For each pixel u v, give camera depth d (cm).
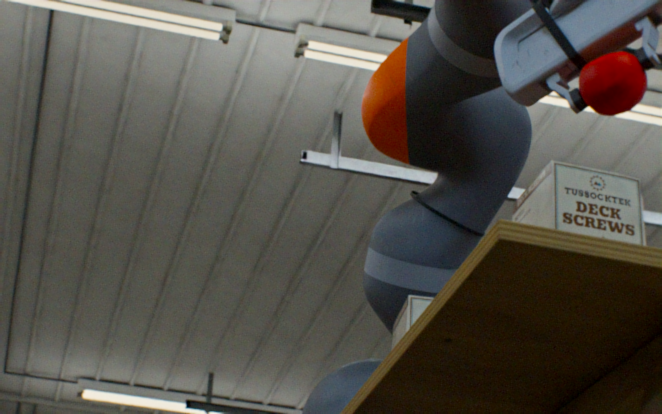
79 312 851.6
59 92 639.6
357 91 624.7
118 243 769.5
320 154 626.7
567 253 105.5
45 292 831.3
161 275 801.8
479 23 161.1
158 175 697.4
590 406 126.9
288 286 804.8
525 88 142.8
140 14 564.6
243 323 854.1
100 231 758.2
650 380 115.8
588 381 127.1
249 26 586.7
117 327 870.6
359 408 136.4
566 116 632.6
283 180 698.2
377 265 185.9
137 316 854.1
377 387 131.3
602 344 119.7
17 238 771.3
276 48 599.4
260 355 896.5
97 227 750.3
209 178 700.8
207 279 802.2
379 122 180.9
